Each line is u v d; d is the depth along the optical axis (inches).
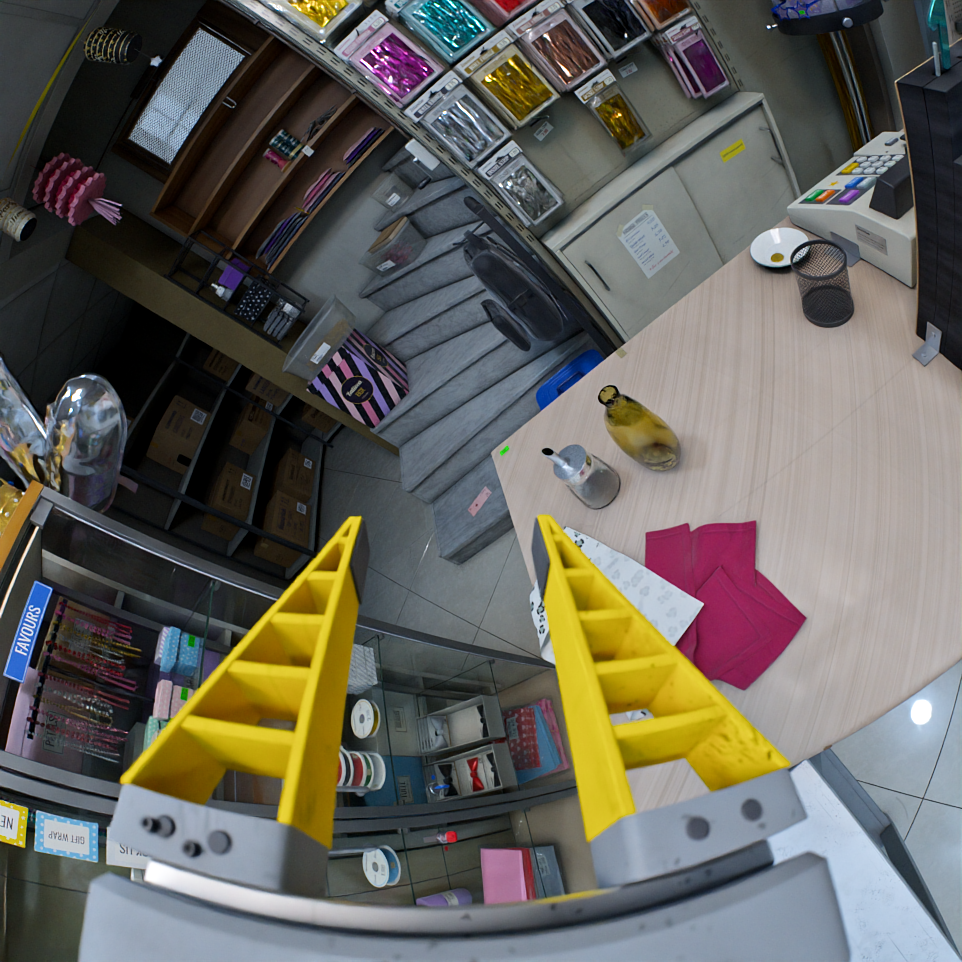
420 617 85.41
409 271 74.70
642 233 44.02
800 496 16.30
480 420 76.04
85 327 79.60
